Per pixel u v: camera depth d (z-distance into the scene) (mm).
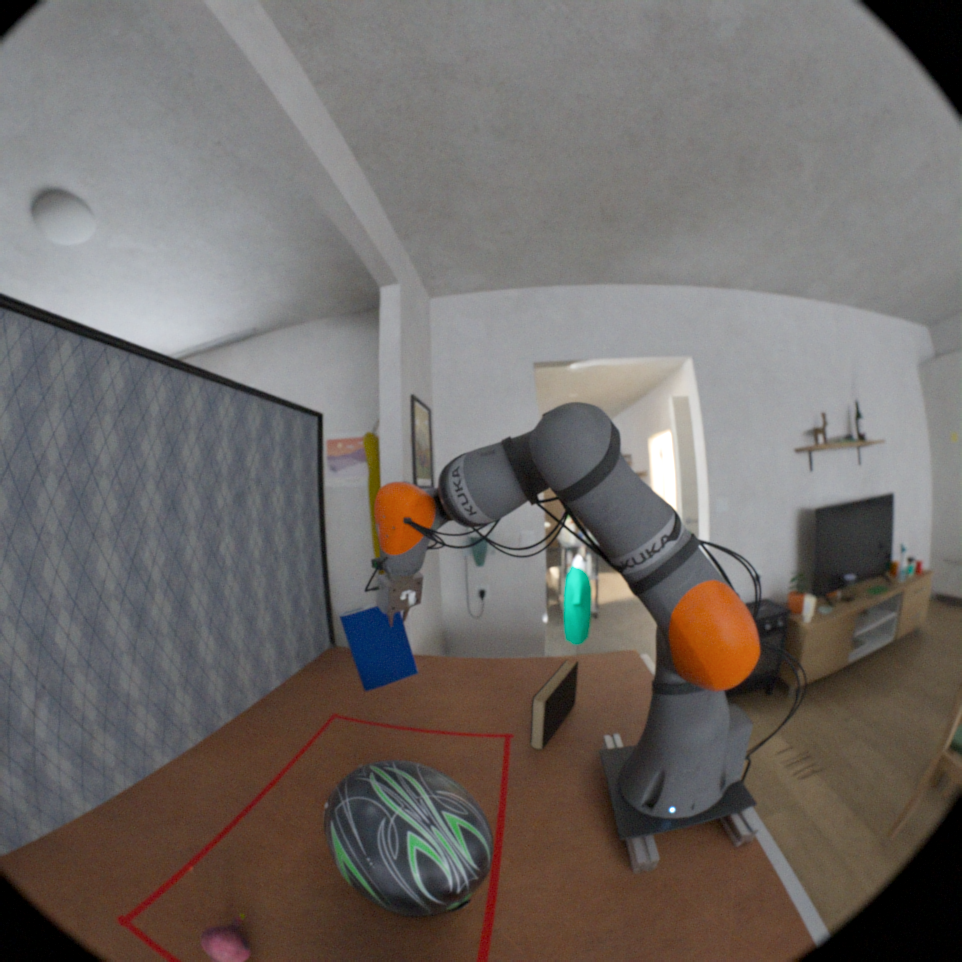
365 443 1656
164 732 539
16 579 307
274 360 2373
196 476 836
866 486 1463
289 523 1261
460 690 1064
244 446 1046
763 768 802
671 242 1462
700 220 1242
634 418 5375
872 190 552
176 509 756
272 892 250
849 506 1341
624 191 1166
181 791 430
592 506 480
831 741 697
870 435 1474
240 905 199
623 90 671
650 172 1024
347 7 412
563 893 274
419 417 1766
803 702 1078
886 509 1242
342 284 1919
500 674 1161
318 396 2271
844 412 1551
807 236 1072
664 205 1202
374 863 259
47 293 1134
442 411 2102
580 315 1990
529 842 412
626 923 177
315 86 669
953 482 951
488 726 844
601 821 431
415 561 755
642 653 2321
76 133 430
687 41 408
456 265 1815
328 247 1554
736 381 1766
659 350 1882
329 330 2301
